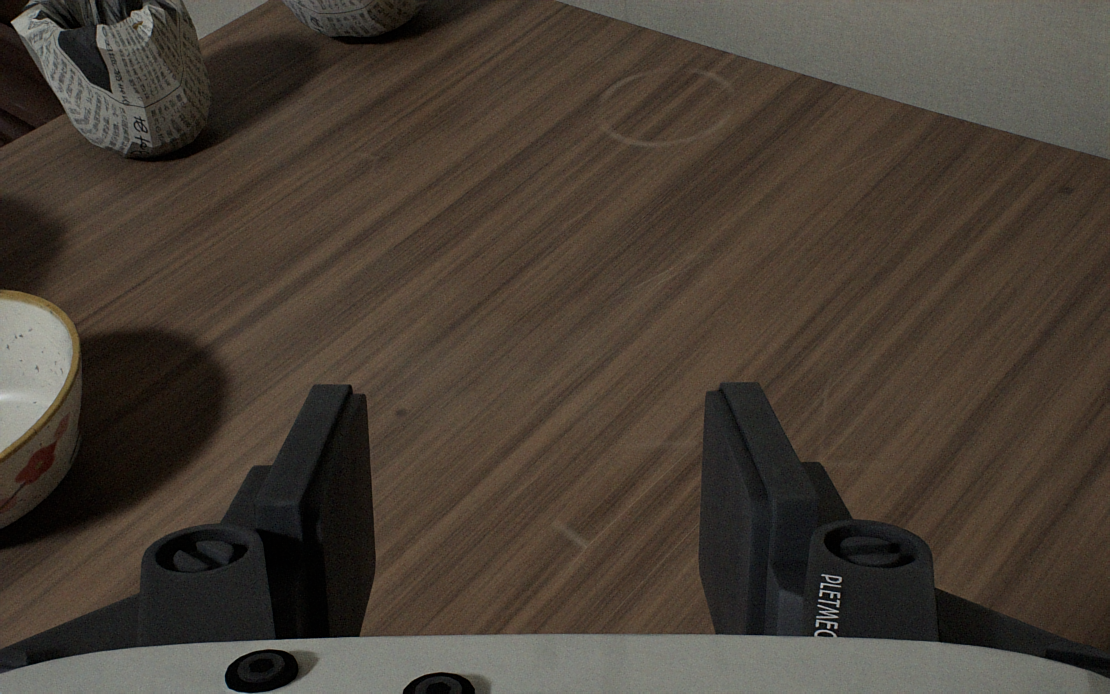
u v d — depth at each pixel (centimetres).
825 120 60.9
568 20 71.8
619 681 8.8
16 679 9.3
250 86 71.4
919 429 45.8
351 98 69.0
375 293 56.2
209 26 114.0
